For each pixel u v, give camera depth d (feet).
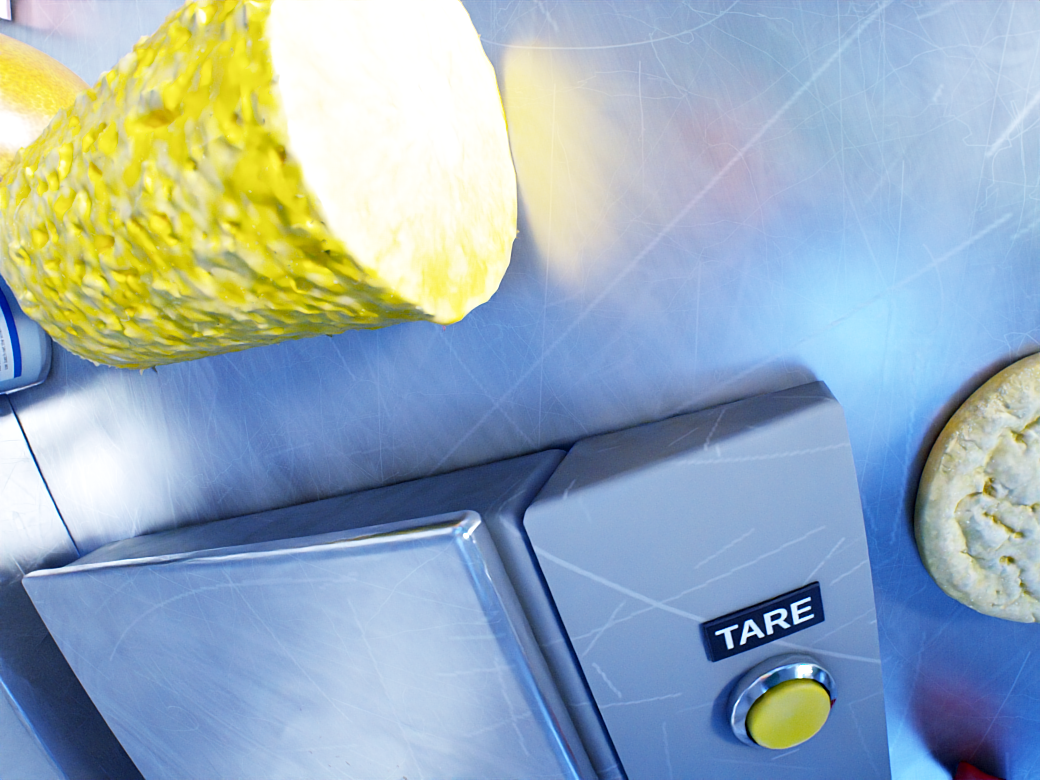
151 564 0.513
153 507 0.843
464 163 0.366
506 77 0.436
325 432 0.627
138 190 0.264
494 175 0.411
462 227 0.354
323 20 0.233
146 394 0.754
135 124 0.254
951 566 0.383
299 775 0.530
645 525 0.363
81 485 0.948
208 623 0.489
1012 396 0.335
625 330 0.466
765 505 0.359
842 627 0.377
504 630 0.343
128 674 0.648
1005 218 0.329
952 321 0.365
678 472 0.356
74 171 0.287
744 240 0.409
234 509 0.744
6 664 0.870
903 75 0.328
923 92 0.326
